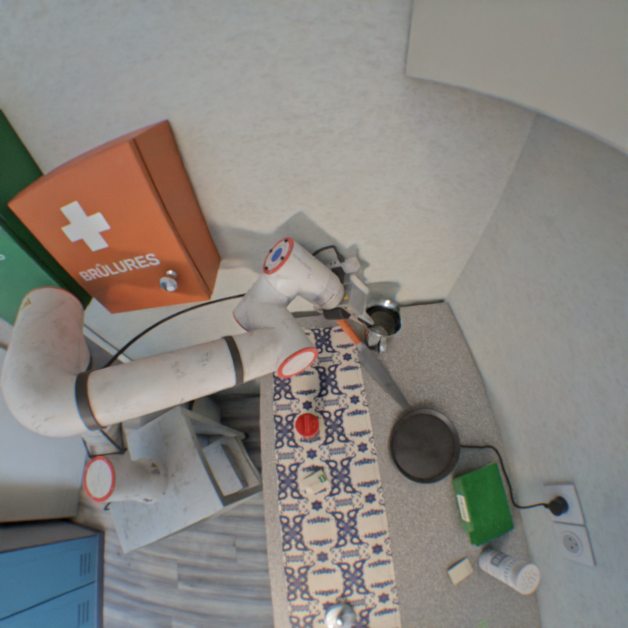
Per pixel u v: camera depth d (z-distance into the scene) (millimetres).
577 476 247
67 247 281
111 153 195
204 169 350
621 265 192
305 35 199
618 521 150
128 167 216
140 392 241
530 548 301
